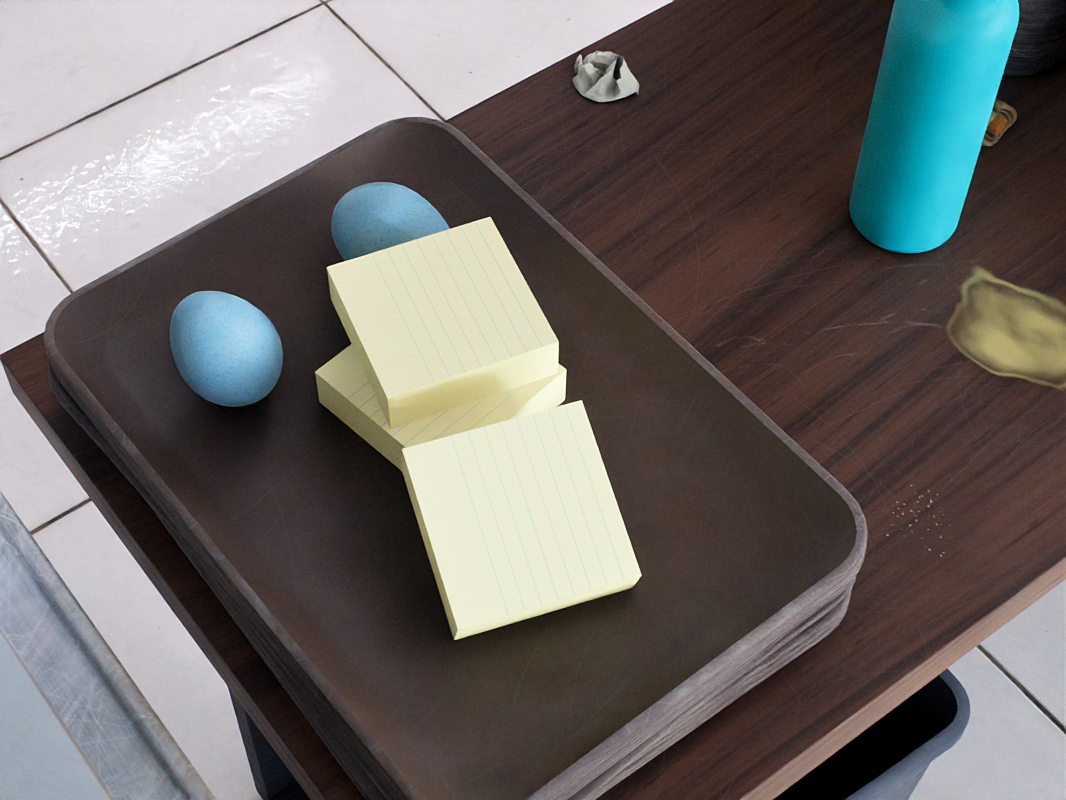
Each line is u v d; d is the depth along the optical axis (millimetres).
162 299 1099
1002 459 1100
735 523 1007
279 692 1005
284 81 2360
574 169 1241
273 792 1728
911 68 1070
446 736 929
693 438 1041
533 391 1024
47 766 719
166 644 1869
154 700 1831
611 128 1265
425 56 2389
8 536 891
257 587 966
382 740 914
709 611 973
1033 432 1112
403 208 1068
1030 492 1086
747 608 971
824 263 1192
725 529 1004
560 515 960
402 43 2403
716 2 1342
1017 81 1294
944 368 1141
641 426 1045
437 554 946
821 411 1121
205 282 1108
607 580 951
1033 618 1892
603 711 936
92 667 856
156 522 1070
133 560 1928
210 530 987
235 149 2287
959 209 1177
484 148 1253
